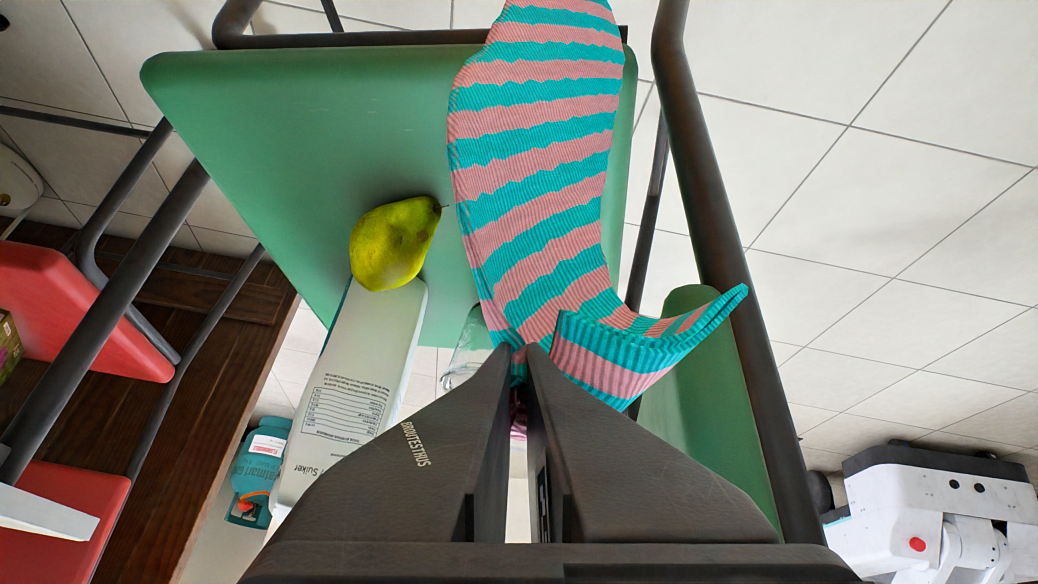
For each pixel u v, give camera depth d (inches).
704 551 2.01
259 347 51.30
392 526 2.17
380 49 14.26
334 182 17.58
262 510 94.37
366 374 18.51
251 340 51.61
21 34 37.09
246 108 15.48
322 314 25.31
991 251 41.04
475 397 3.62
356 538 2.09
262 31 34.35
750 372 8.14
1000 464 67.93
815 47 30.18
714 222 9.89
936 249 41.72
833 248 43.30
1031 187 35.71
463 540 2.43
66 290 27.47
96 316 23.19
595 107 8.93
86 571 32.21
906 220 39.73
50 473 34.18
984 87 30.60
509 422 4.63
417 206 16.72
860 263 44.29
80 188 51.04
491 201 5.99
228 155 17.22
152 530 41.83
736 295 5.84
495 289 5.63
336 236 20.03
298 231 20.11
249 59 14.73
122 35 36.04
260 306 52.94
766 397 7.86
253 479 94.32
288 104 15.15
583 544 2.06
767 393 7.90
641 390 4.99
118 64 38.13
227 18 16.69
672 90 12.33
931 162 35.28
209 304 52.47
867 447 75.06
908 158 35.29
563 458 2.77
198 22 34.43
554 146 7.54
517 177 6.69
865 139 34.59
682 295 8.92
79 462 43.96
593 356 4.83
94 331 22.93
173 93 15.39
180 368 38.90
